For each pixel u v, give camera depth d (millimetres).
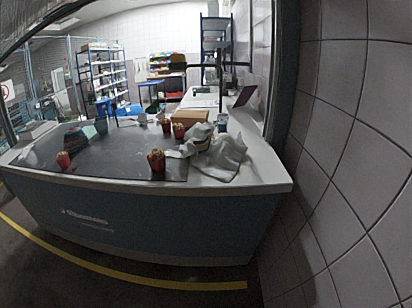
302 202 538
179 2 3771
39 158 587
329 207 375
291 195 634
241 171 537
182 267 974
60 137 815
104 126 792
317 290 311
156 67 4770
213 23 2022
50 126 983
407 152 137
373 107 222
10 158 574
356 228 250
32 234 894
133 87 5204
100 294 673
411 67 100
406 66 111
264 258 855
